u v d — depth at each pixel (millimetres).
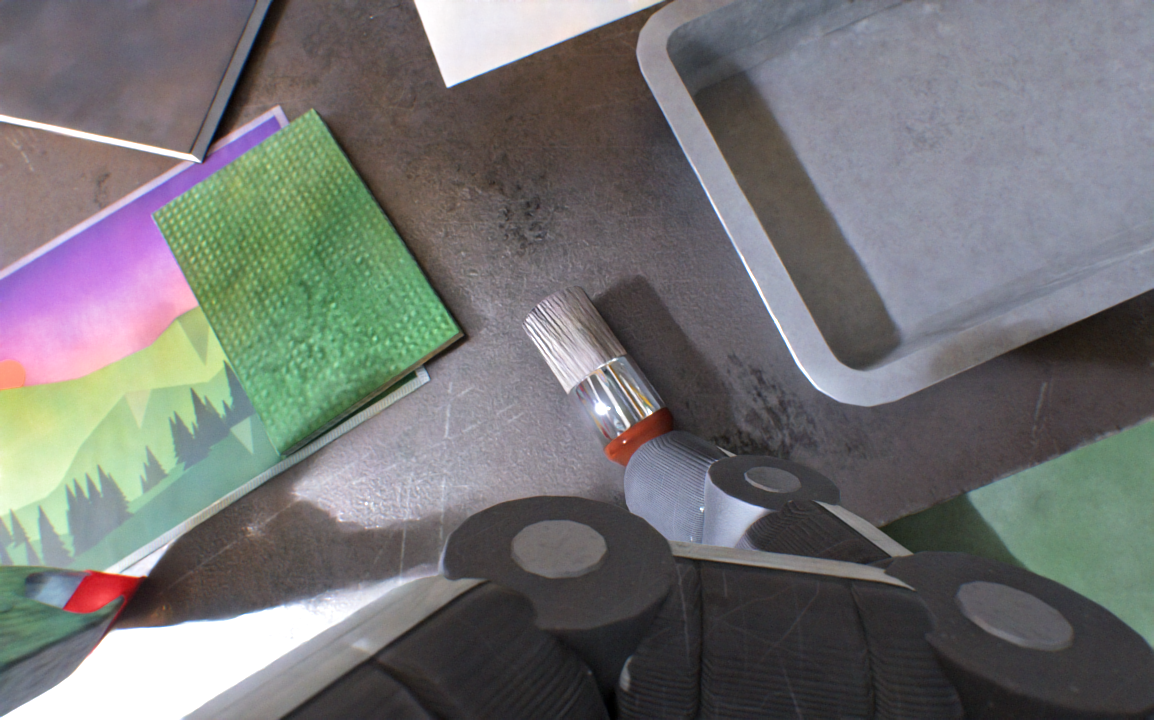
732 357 265
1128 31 278
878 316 261
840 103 285
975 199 268
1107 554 992
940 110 279
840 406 256
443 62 315
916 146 276
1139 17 279
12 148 332
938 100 280
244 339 281
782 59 293
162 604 267
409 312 275
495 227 291
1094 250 256
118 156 323
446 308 279
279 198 296
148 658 262
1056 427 245
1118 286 221
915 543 1025
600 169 292
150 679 260
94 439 286
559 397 269
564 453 263
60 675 220
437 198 298
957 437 248
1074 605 55
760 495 103
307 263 286
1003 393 250
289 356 277
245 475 275
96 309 302
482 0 321
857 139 280
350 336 276
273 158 301
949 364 221
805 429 255
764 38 289
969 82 280
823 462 251
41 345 301
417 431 272
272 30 331
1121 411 244
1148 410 243
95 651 265
